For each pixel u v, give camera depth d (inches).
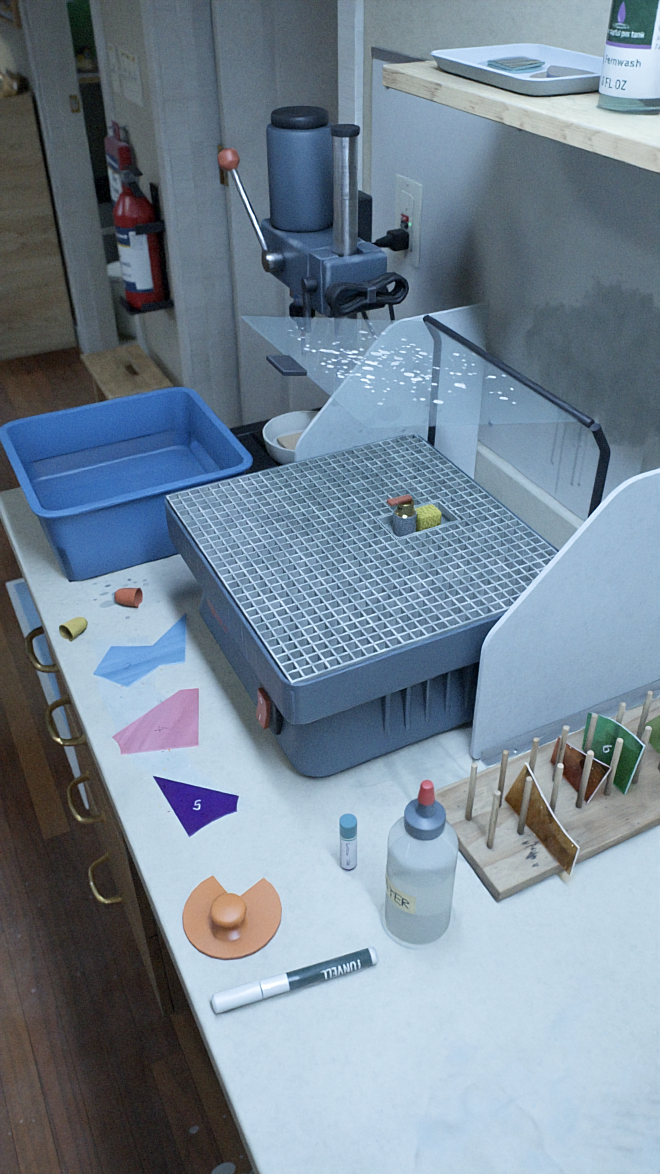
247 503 41.58
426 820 28.83
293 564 37.88
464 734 39.35
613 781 36.11
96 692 41.57
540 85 31.42
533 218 42.94
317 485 42.76
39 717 87.66
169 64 83.99
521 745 38.72
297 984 30.04
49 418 52.81
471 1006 29.87
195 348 99.95
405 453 45.14
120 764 38.17
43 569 49.03
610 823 34.67
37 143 138.36
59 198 139.58
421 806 28.73
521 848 33.81
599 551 34.26
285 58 86.62
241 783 37.32
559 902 32.87
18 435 52.41
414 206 51.47
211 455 53.44
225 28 83.00
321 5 85.43
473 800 34.24
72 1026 63.99
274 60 86.57
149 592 47.37
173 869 34.10
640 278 37.97
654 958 31.14
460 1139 26.73
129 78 92.45
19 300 149.23
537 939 31.73
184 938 31.87
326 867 34.11
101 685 41.90
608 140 27.80
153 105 86.95
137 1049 62.69
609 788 35.44
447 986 30.42
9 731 86.25
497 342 48.21
